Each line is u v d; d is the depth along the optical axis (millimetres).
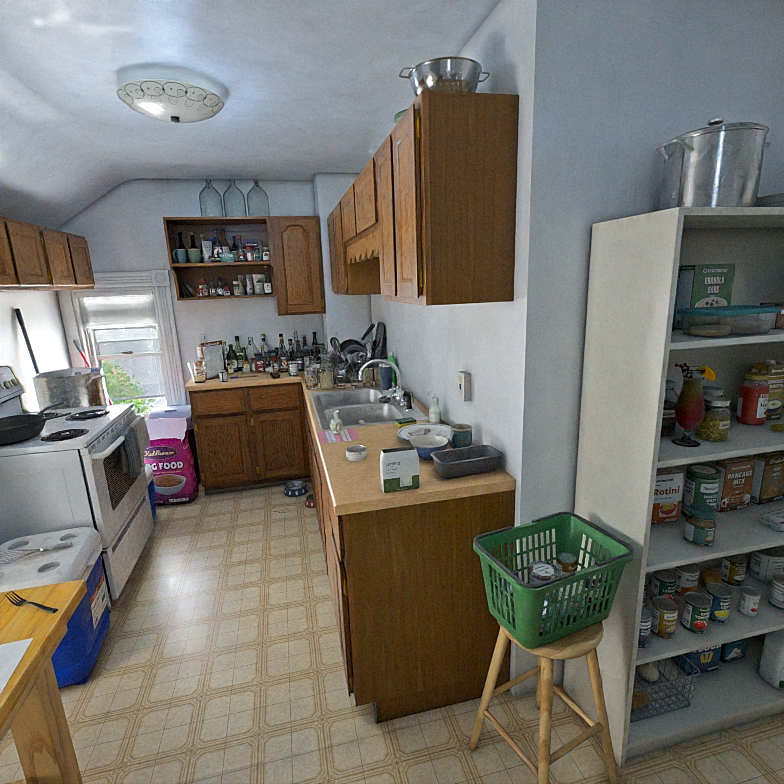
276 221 3602
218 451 3603
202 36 1602
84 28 1526
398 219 1630
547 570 1458
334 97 2170
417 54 1787
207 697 1890
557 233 1441
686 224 1379
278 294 3747
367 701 1717
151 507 3317
